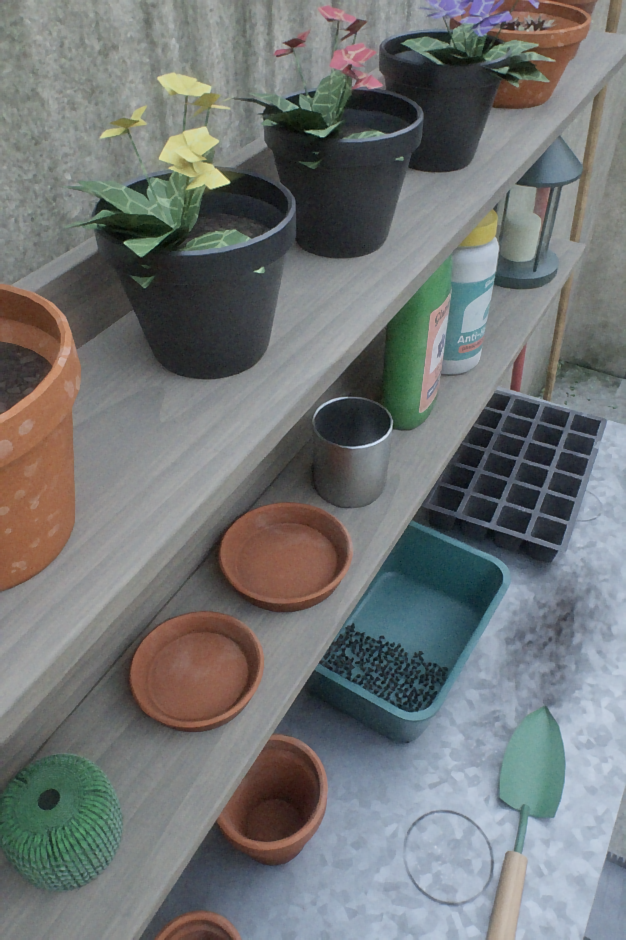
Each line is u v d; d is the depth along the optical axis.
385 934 0.763
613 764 0.890
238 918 0.775
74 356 0.298
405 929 0.767
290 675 0.628
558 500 1.147
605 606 1.055
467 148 0.649
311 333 0.478
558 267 1.125
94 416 0.419
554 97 0.803
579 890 0.792
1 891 0.510
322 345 0.468
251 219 0.447
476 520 1.107
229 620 0.643
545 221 1.018
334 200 0.507
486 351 0.968
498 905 0.762
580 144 1.903
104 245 0.385
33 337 0.329
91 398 0.431
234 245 0.371
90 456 0.395
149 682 0.616
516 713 0.938
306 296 0.511
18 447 0.269
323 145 0.474
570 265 1.129
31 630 0.316
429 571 1.058
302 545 0.721
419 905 0.782
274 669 0.633
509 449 1.258
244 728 0.594
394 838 0.831
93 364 0.455
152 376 0.446
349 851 0.822
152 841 0.533
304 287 0.519
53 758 0.504
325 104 0.534
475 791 0.868
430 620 1.035
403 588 1.075
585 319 2.804
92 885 0.512
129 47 0.505
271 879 0.802
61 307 0.445
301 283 0.523
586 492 1.218
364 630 1.024
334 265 0.541
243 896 0.790
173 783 0.563
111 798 0.503
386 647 1.004
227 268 0.375
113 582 0.335
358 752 0.903
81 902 0.505
